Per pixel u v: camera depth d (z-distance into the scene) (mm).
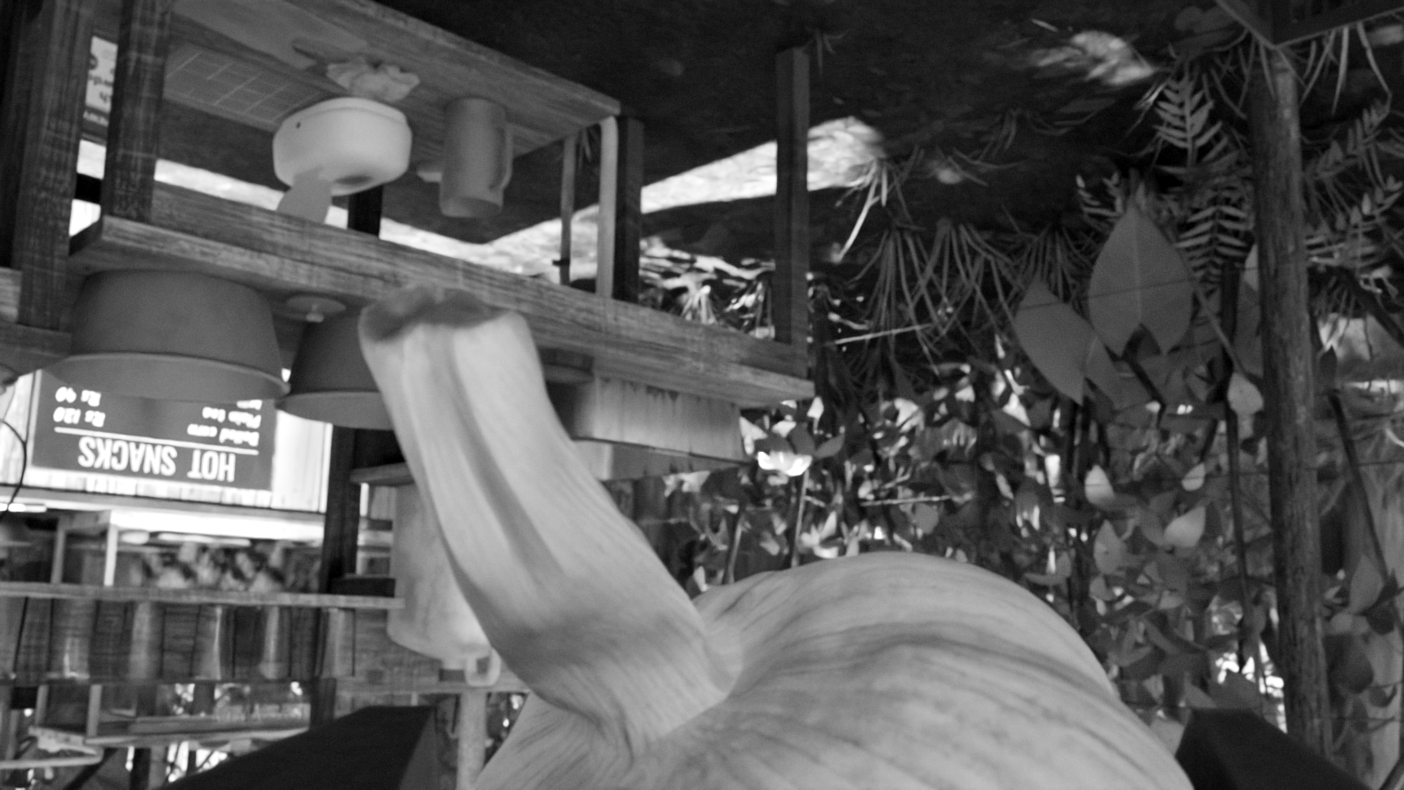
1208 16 2323
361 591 2179
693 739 78
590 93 2115
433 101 2127
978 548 3875
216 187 3355
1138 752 73
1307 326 2363
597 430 2188
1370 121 2648
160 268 1617
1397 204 3001
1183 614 5400
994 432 3848
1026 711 71
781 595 89
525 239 3741
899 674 73
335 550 2277
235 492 3427
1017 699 72
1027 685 73
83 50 1517
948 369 4494
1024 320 3199
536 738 91
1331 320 3726
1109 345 2791
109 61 1932
